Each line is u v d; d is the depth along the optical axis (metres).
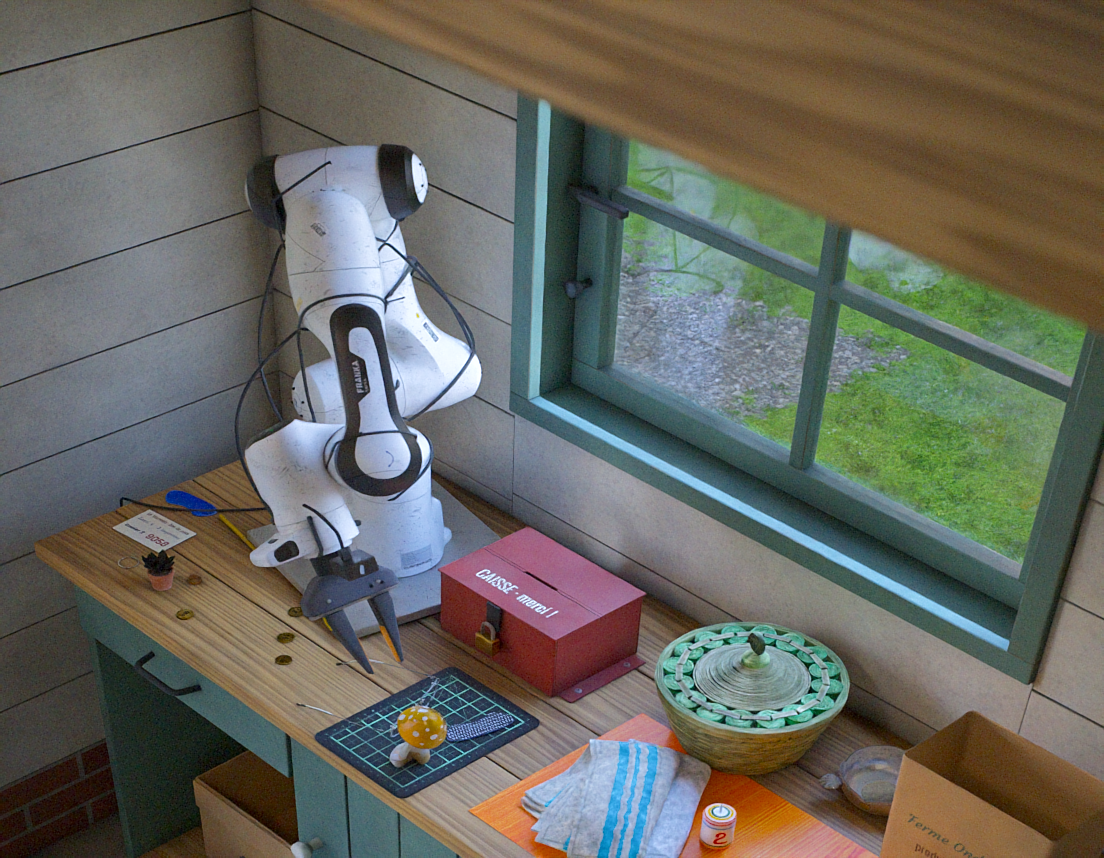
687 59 0.651
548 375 2.872
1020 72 0.565
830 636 2.690
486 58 0.719
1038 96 0.565
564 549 2.802
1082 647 2.377
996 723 2.341
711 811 2.473
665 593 2.901
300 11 2.804
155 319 3.092
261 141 3.033
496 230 2.747
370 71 2.763
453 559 2.936
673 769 2.537
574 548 3.003
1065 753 2.488
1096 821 2.243
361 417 2.385
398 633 2.545
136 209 2.947
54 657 3.364
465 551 2.953
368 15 0.753
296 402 2.672
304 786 2.792
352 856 2.801
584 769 2.571
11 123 2.718
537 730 2.668
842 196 0.634
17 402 3.000
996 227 0.598
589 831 2.463
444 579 2.759
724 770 2.609
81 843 3.640
